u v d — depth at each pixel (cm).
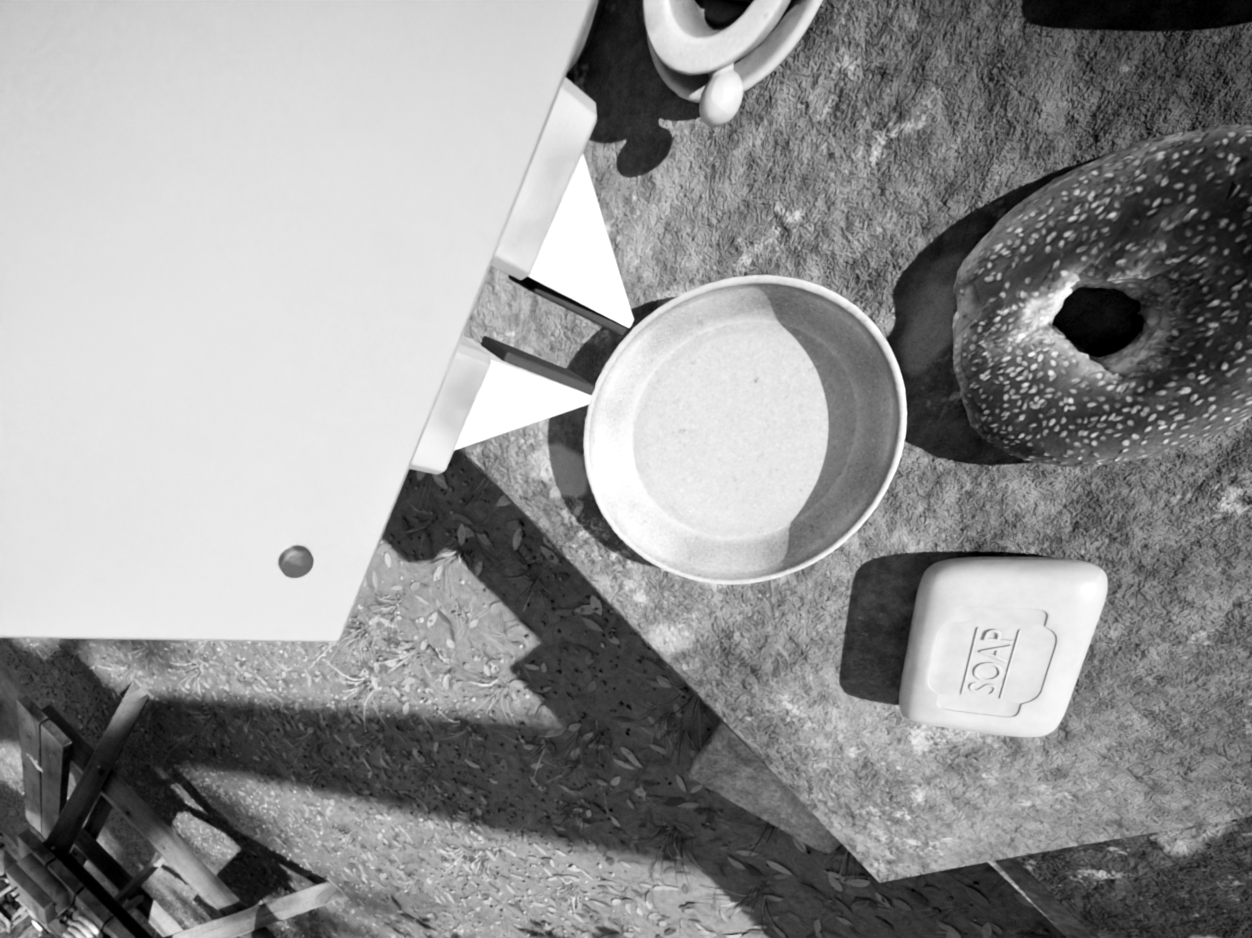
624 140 29.2
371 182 7.9
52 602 9.6
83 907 224.4
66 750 244.3
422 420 10.5
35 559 9.1
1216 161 20.2
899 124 24.6
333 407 9.6
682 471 35.2
